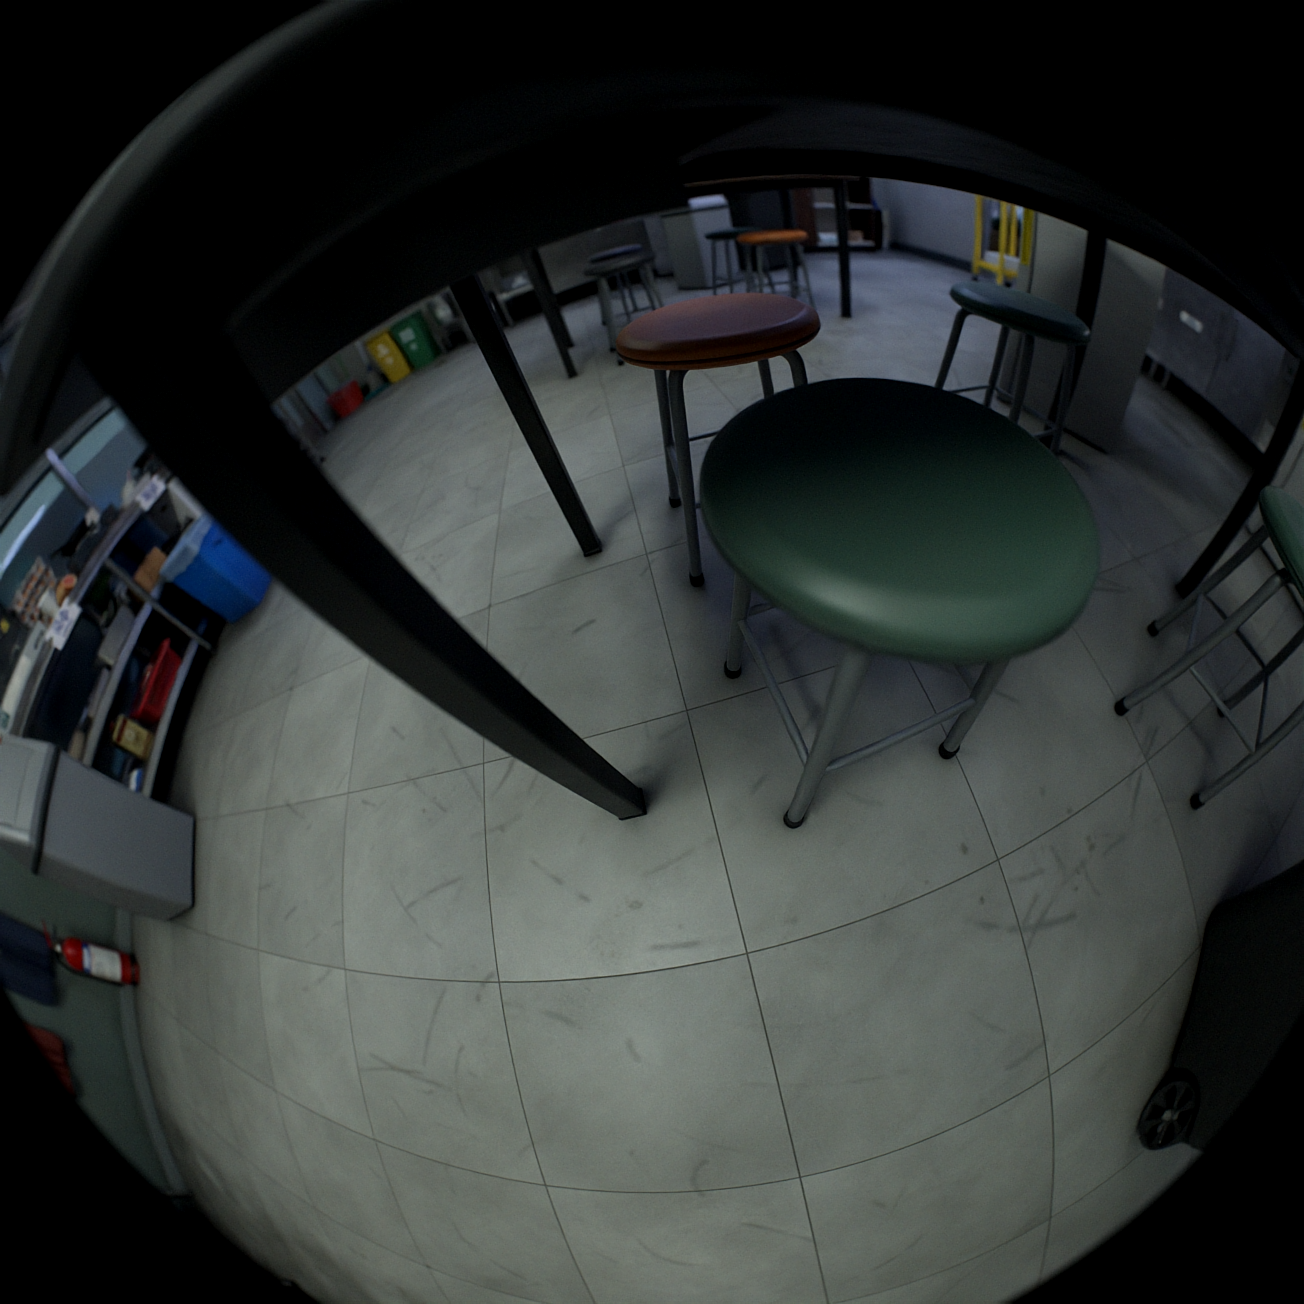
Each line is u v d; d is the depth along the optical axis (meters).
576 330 2.286
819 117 0.145
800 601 0.230
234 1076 0.368
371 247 0.122
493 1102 0.406
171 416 0.074
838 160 0.334
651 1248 0.213
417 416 2.117
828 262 2.549
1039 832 0.458
